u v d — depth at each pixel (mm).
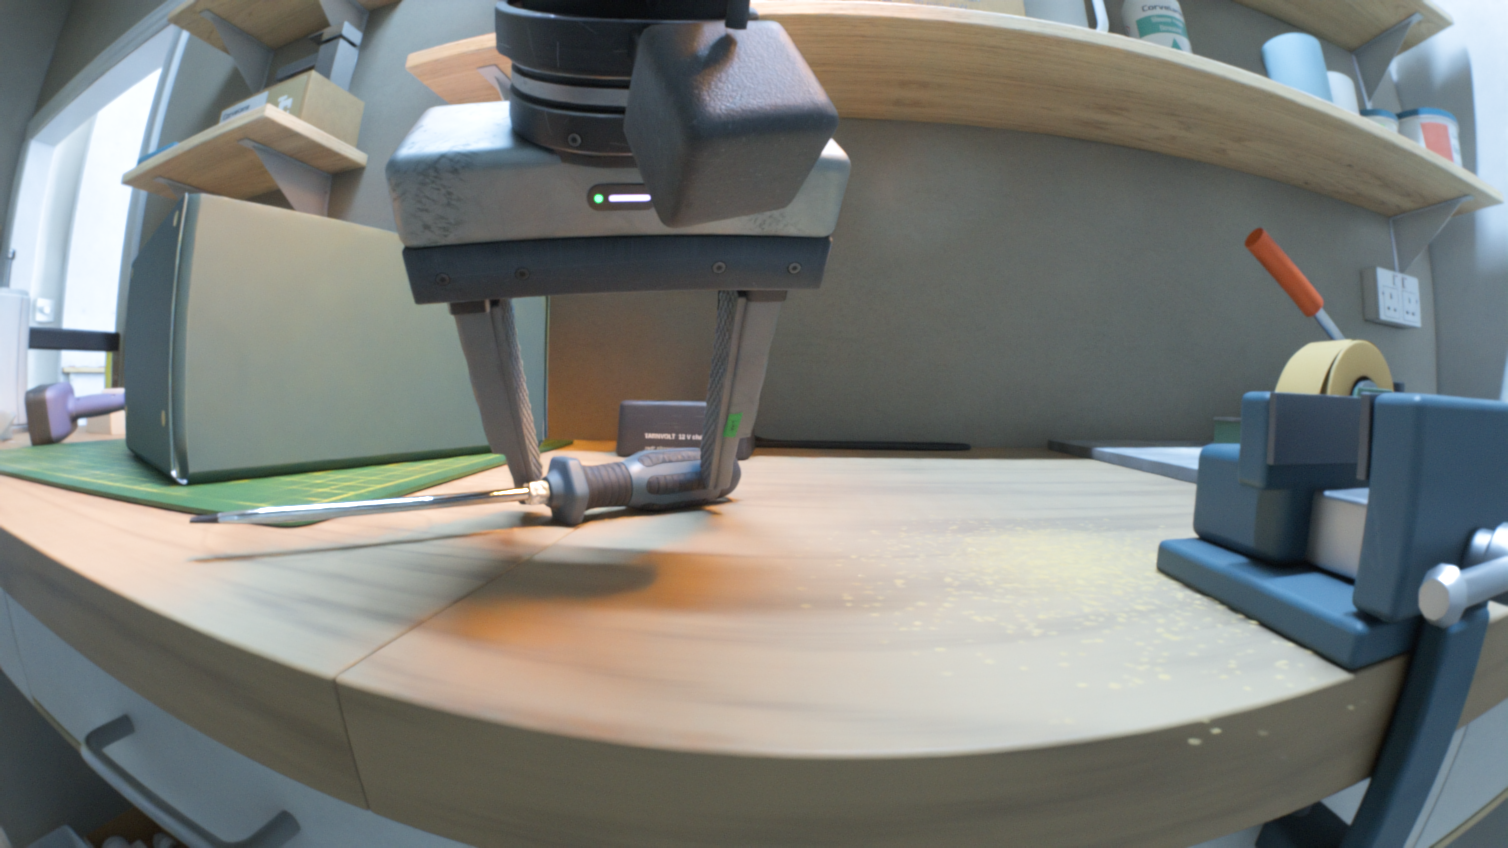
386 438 374
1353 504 103
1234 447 151
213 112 739
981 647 126
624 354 695
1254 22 598
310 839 133
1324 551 112
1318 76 409
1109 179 640
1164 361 645
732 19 68
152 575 118
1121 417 653
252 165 615
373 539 198
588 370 699
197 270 231
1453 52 396
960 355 666
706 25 71
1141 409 650
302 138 577
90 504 176
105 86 832
